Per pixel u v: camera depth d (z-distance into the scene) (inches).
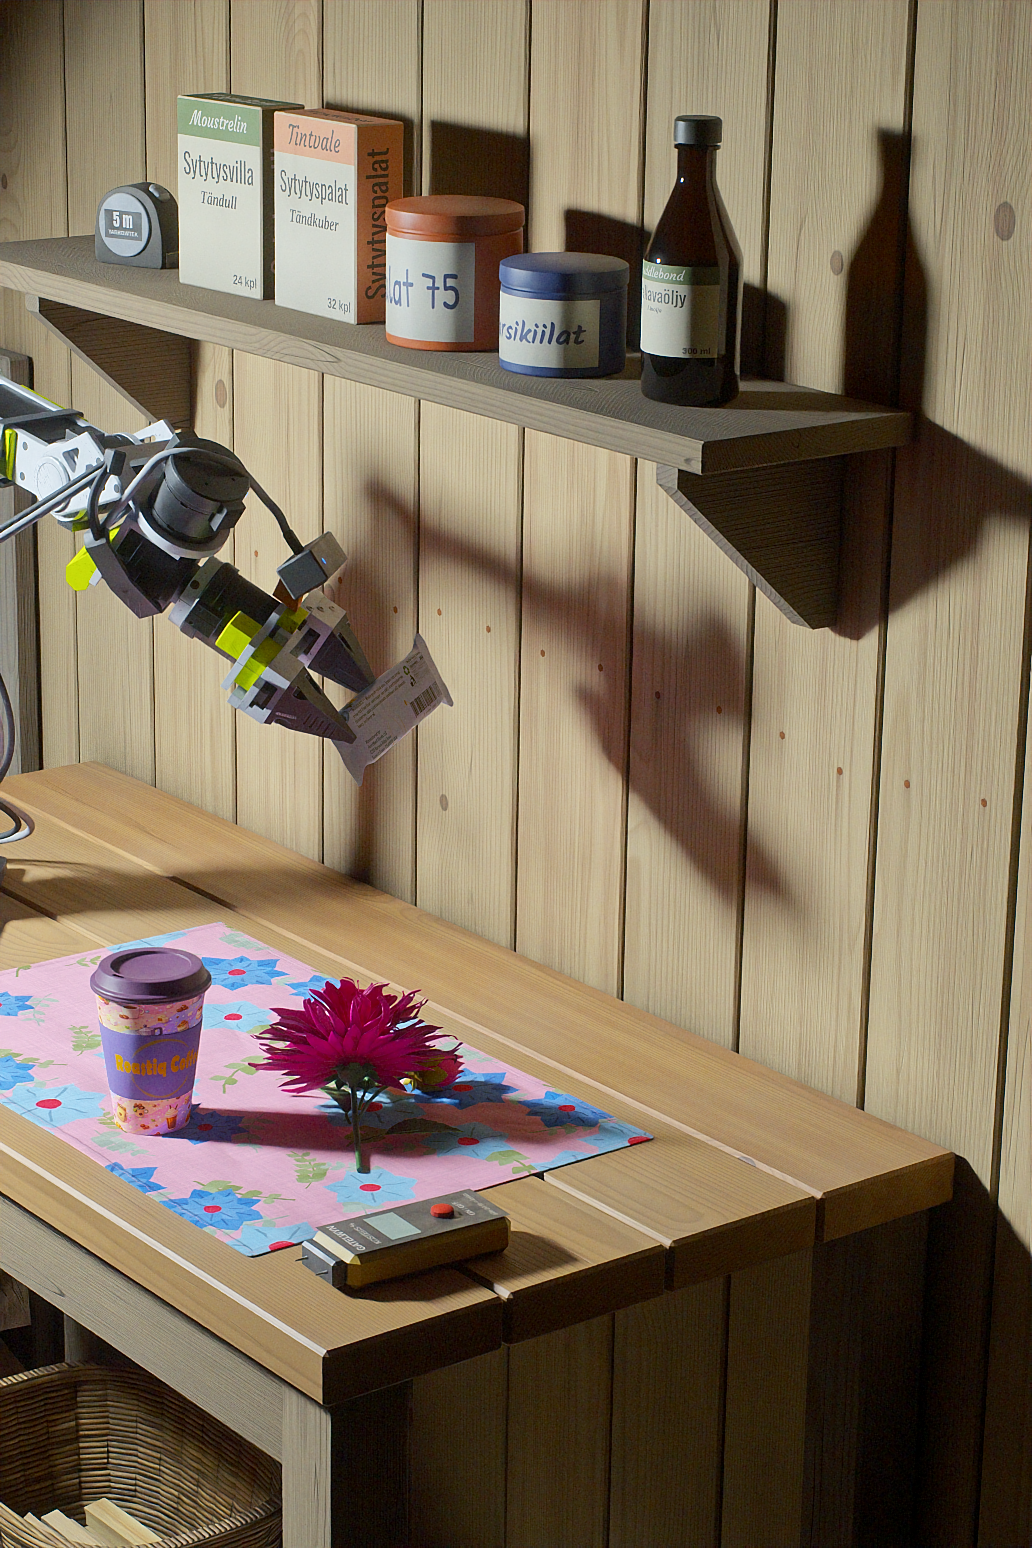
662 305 91.92
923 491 92.80
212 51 116.41
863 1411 97.28
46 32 124.72
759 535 93.74
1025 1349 95.24
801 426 90.28
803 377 95.82
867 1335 96.60
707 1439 107.42
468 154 106.18
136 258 114.04
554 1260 88.71
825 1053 99.87
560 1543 114.77
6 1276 137.13
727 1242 91.09
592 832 106.91
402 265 99.77
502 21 103.77
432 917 113.79
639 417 91.10
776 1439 104.68
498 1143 95.79
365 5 109.11
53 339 127.96
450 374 96.58
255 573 119.69
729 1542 107.40
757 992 101.86
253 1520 113.75
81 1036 103.00
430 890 114.44
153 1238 89.61
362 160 102.77
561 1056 102.19
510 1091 99.41
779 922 100.53
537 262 96.61
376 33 108.90
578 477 104.52
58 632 131.31
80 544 128.89
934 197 90.64
